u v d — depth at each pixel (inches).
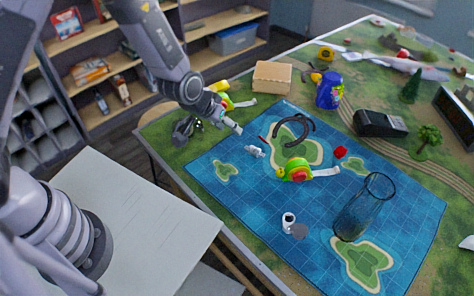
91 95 88.49
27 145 67.54
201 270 55.33
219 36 98.31
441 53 49.23
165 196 26.93
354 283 20.69
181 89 15.79
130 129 86.85
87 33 65.26
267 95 38.60
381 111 35.67
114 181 28.40
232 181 28.77
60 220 17.09
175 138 19.48
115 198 26.92
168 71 14.63
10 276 4.73
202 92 17.49
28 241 14.84
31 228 15.09
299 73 42.41
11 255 5.32
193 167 30.16
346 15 95.59
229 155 31.15
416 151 30.02
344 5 93.39
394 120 31.83
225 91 39.63
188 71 15.92
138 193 27.27
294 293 20.76
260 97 38.34
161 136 33.92
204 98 18.08
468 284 18.83
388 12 82.63
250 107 36.91
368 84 40.22
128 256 22.68
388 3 80.53
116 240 23.74
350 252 22.66
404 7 76.69
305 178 27.09
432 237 22.49
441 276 19.89
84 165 30.13
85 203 26.56
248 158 30.78
